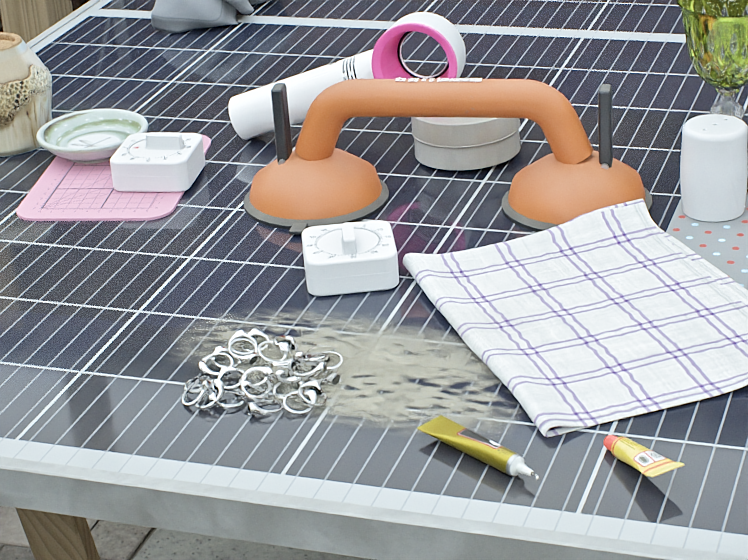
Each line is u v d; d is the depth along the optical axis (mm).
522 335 1205
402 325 1242
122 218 1434
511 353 1177
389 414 1132
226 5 1868
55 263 1371
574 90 1634
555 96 1363
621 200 1362
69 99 1701
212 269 1343
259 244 1378
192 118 1633
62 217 1443
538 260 1310
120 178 1474
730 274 1276
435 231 1378
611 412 1114
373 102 1385
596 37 1762
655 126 1542
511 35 1785
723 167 1335
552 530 1007
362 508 1037
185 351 1228
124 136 1571
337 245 1302
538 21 1819
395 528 1026
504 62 1714
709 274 1273
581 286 1268
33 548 1722
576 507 1027
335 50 1779
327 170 1410
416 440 1104
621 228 1337
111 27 1893
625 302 1239
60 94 1715
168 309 1288
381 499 1047
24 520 1696
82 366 1219
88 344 1247
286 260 1349
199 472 1087
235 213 1434
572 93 1627
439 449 1093
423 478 1065
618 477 1052
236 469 1087
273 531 1057
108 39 1857
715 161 1333
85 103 1688
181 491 1067
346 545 1044
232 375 1188
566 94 1626
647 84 1636
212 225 1416
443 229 1380
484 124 1458
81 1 3090
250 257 1358
